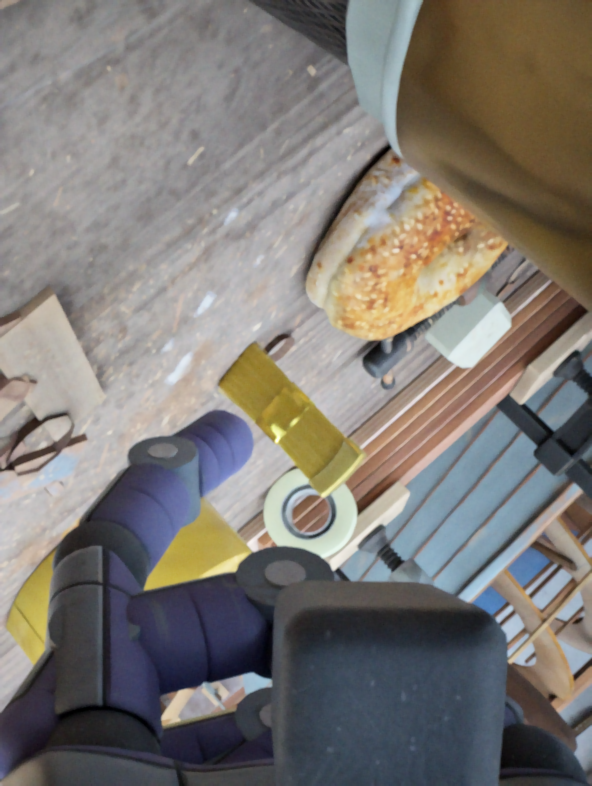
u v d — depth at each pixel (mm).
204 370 278
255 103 174
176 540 317
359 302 246
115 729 131
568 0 59
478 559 2105
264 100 175
